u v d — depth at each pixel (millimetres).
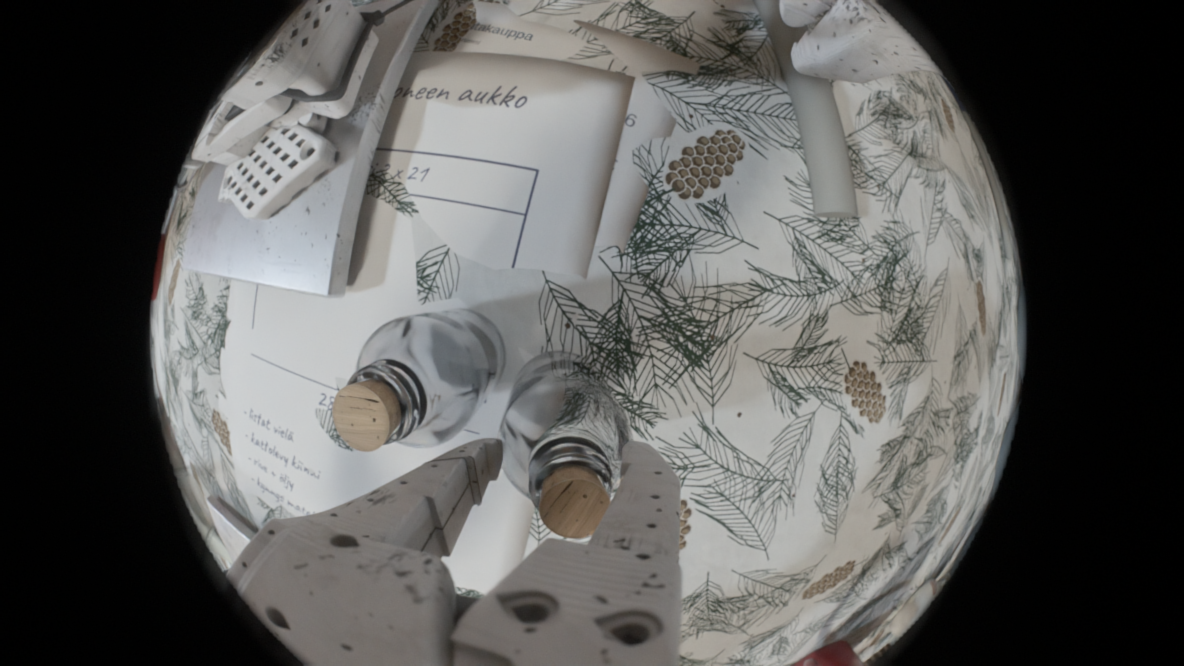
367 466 181
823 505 195
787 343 186
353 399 78
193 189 156
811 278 183
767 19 154
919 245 185
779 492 192
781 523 195
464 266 175
